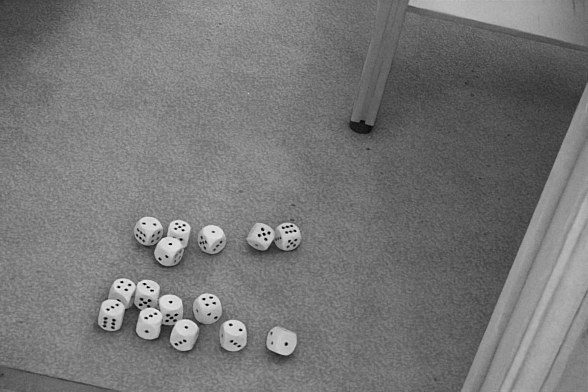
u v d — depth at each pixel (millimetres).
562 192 1256
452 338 1740
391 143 2062
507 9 1999
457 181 2017
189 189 1877
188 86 2076
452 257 1872
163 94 2046
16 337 1592
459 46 2336
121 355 1602
